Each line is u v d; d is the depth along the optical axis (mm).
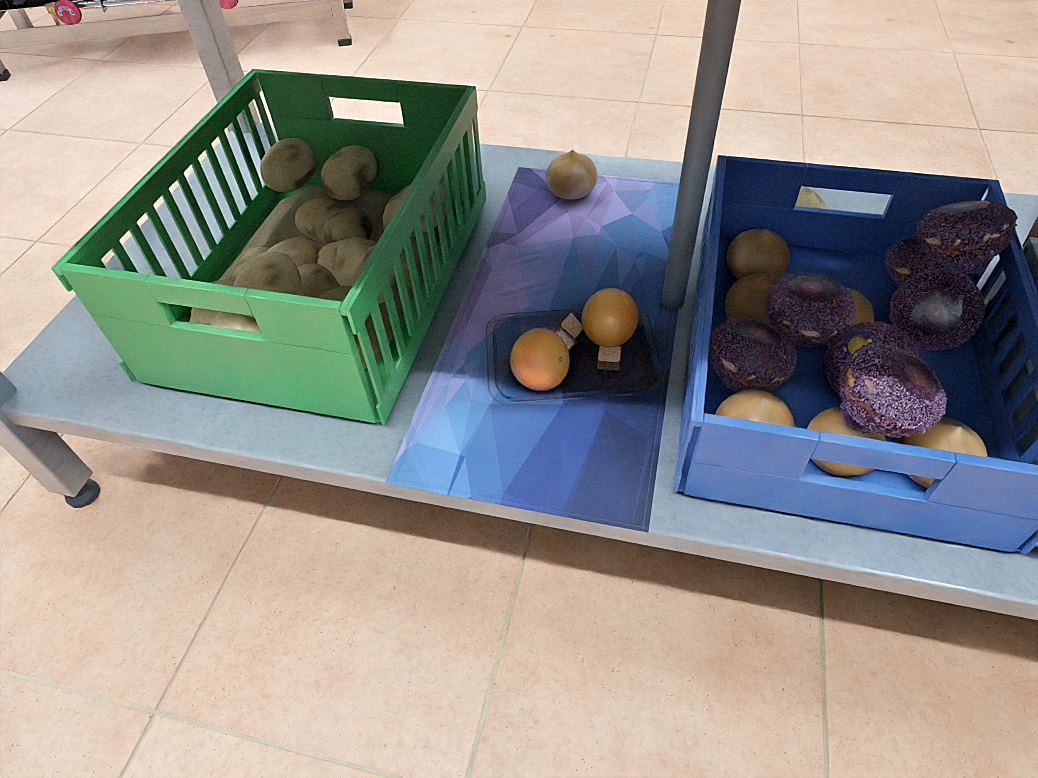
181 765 710
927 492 576
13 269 1242
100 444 980
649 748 703
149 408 756
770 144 1404
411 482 680
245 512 899
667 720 719
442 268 828
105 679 769
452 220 833
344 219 855
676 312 818
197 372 725
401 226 679
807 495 607
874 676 739
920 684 732
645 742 706
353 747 714
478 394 749
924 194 783
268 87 900
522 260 890
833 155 1370
